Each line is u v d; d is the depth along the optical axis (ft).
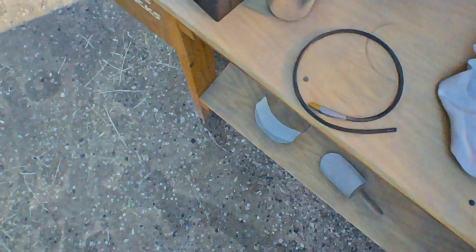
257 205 3.940
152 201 3.921
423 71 1.407
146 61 4.436
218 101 3.126
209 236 3.826
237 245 3.806
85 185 3.949
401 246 2.799
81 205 3.883
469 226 1.230
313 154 3.005
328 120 1.333
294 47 1.424
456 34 1.464
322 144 3.034
